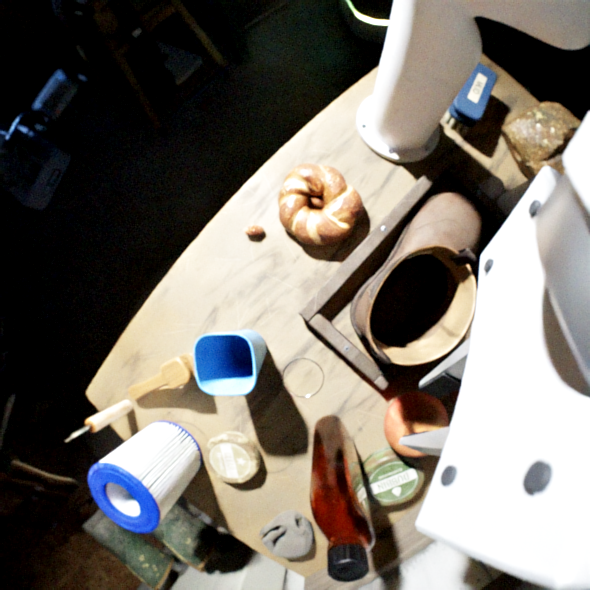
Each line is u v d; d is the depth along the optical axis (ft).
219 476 1.106
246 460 1.099
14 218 4.500
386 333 1.045
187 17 2.407
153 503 0.739
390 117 0.925
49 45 4.330
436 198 1.002
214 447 1.110
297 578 1.250
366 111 1.122
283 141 4.043
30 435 3.294
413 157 1.106
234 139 4.100
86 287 4.268
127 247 4.208
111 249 4.233
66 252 4.322
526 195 0.258
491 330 0.248
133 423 1.219
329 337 1.085
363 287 1.081
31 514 1.831
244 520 1.174
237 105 4.110
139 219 4.198
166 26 4.291
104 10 1.637
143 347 1.216
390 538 1.037
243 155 4.084
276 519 1.121
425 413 0.909
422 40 0.518
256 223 1.184
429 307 0.954
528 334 0.179
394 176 1.145
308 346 1.163
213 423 1.188
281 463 1.164
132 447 0.906
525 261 0.224
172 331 1.206
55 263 4.344
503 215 1.037
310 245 1.167
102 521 1.475
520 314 0.202
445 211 0.935
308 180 1.062
